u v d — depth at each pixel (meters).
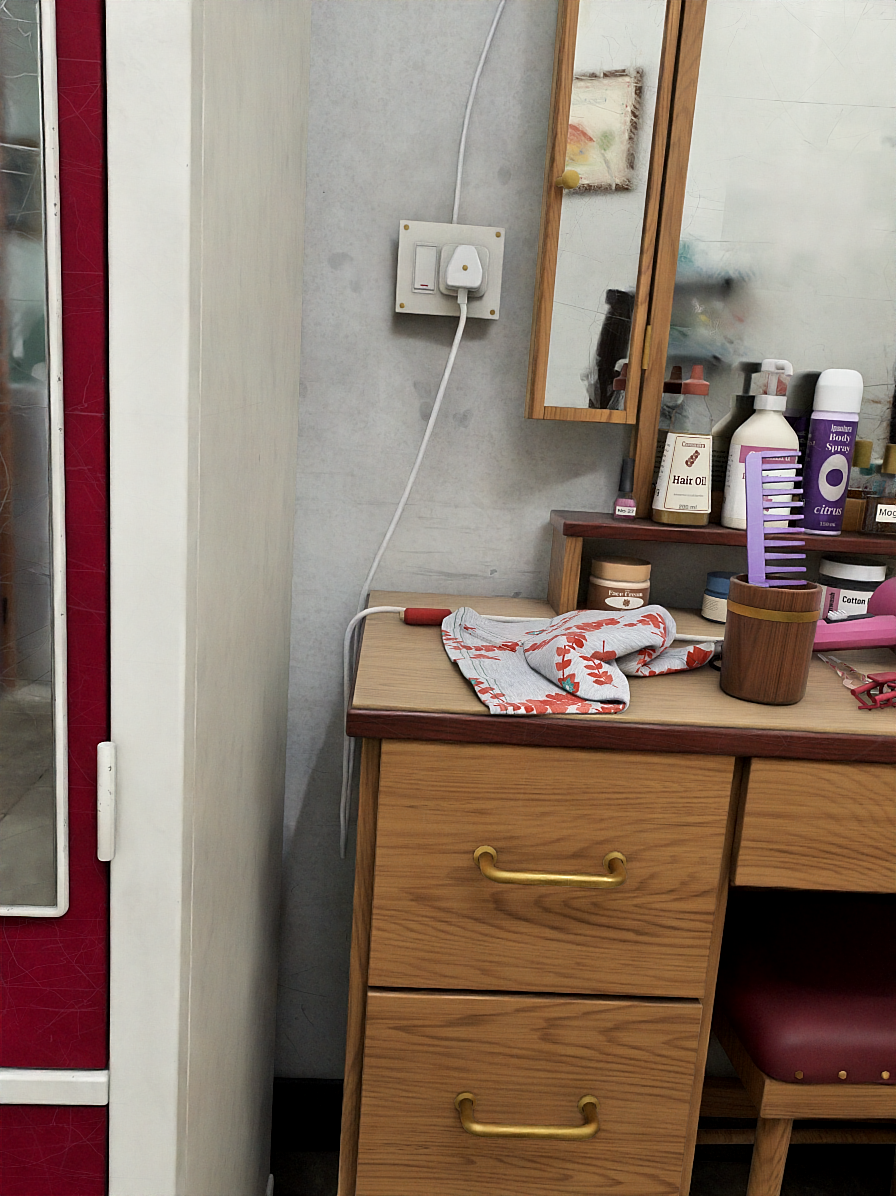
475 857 0.776
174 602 0.489
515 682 0.798
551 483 1.157
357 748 1.214
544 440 1.146
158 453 0.473
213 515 0.551
